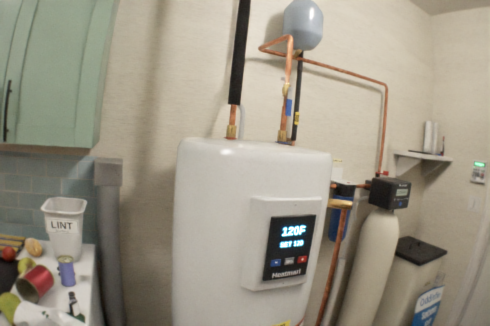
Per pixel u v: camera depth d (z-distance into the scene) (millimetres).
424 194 2092
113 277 1154
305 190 855
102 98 1121
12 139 760
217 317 867
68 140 844
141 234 1300
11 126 754
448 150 1895
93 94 859
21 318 487
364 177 1785
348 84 1649
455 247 1737
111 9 838
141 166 1268
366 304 1571
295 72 1503
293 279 867
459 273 1650
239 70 997
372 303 1569
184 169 921
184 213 918
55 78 806
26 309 530
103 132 1185
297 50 1380
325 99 1595
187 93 1307
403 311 1588
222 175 830
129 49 1180
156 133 1277
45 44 771
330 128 1631
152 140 1274
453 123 1851
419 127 1980
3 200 1016
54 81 806
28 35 733
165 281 1370
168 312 1394
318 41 1323
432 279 1674
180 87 1292
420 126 1984
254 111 1442
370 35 1687
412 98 1912
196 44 1292
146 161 1275
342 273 1726
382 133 1729
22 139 776
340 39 1595
